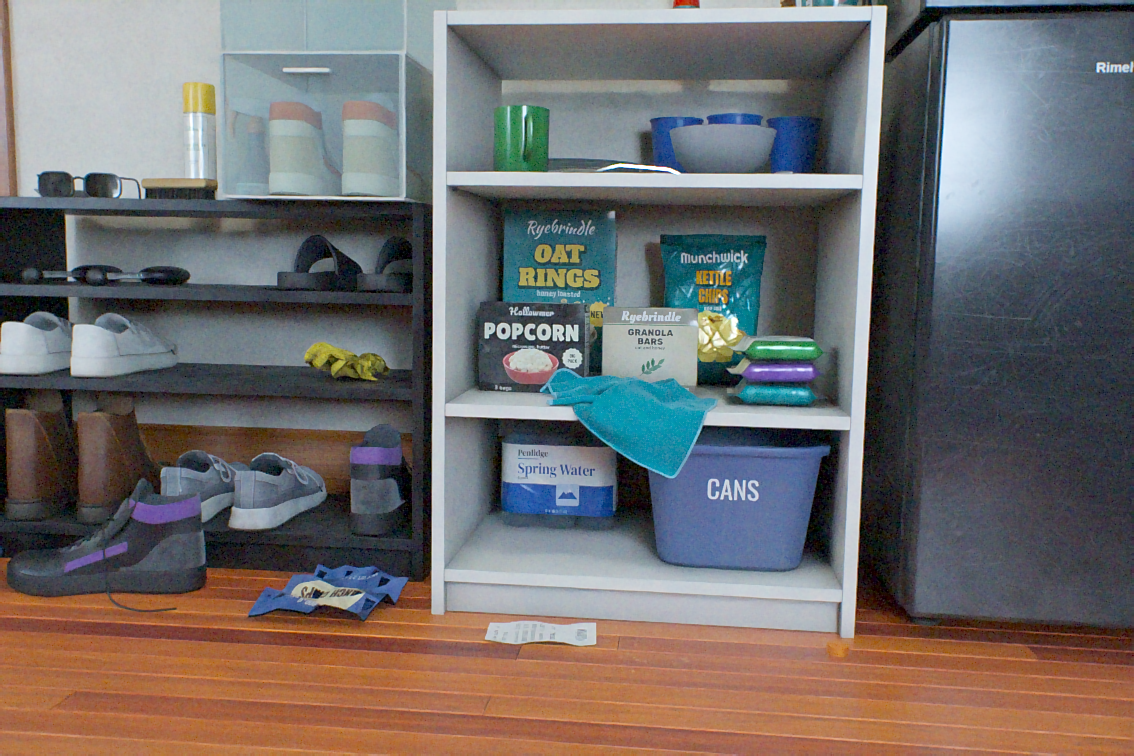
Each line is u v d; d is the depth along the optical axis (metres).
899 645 1.462
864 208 1.419
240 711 1.213
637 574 1.534
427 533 1.727
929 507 1.433
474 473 1.751
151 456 2.068
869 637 1.491
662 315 1.647
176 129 2.008
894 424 1.573
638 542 1.709
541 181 1.466
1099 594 1.421
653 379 1.659
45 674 1.313
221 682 1.295
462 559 1.594
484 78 1.735
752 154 1.496
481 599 1.561
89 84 2.018
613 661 1.382
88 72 2.015
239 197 1.608
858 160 1.459
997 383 1.405
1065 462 1.407
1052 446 1.406
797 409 1.520
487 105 1.768
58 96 2.027
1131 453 1.396
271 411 2.048
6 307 1.854
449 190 1.503
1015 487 1.418
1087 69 1.351
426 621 1.522
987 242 1.387
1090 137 1.360
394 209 1.645
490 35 1.523
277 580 1.703
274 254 2.013
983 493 1.423
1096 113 1.356
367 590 1.607
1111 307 1.379
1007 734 1.192
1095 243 1.373
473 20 1.453
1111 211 1.366
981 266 1.391
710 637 1.477
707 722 1.205
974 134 1.375
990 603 1.438
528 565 1.569
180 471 1.745
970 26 1.361
